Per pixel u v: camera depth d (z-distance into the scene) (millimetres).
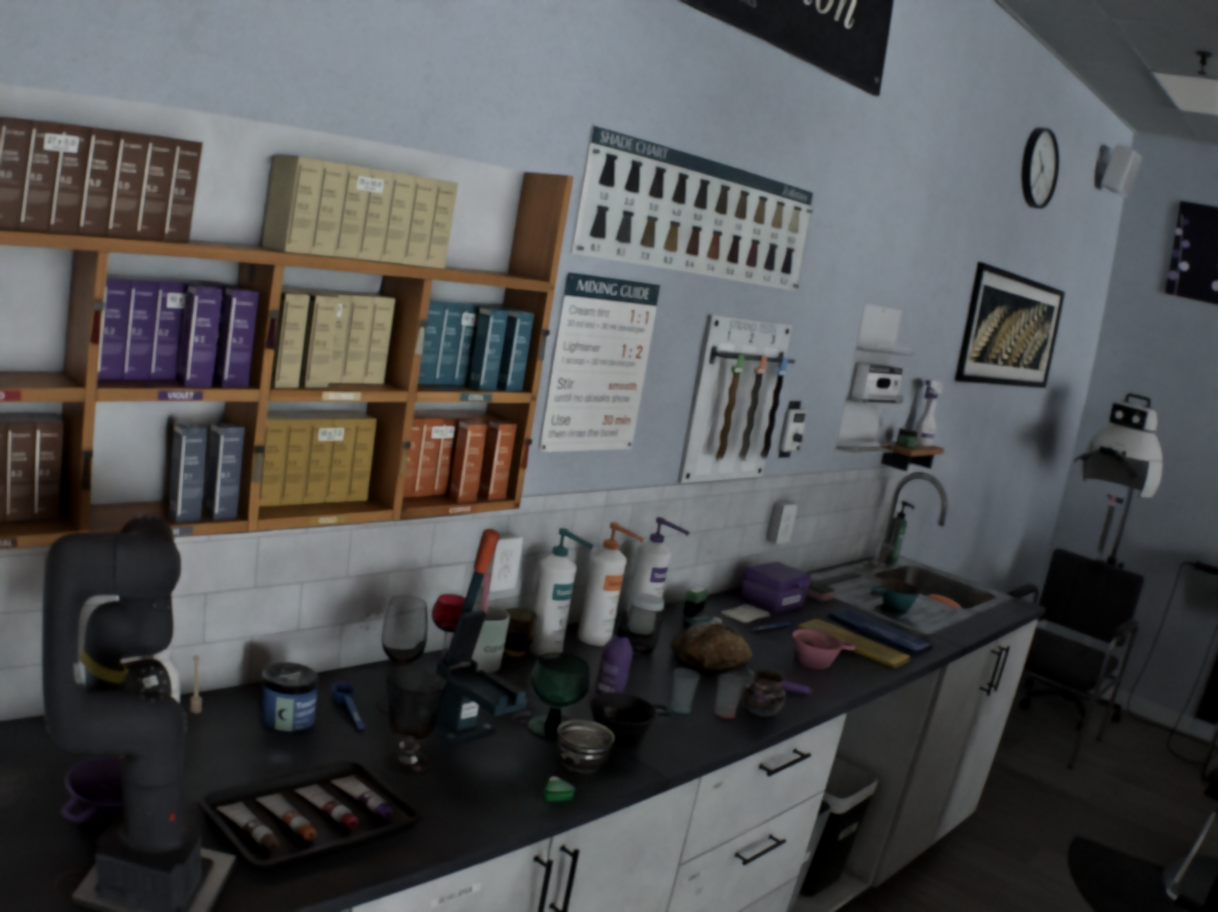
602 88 2042
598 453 2326
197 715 1636
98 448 1481
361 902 1272
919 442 3357
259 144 1544
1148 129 4451
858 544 3361
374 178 1601
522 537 2159
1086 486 4900
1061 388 4558
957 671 2711
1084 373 4782
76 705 1050
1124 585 4194
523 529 2206
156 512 1520
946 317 3438
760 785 2026
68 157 1235
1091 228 4392
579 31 1956
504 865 1496
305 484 1704
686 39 2176
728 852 2015
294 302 1546
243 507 1582
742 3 2231
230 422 1610
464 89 1804
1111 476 4373
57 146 1218
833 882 2761
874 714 2778
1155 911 2848
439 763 1652
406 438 1759
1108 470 4380
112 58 1333
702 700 2087
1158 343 4597
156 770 1096
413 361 1727
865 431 3200
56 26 1255
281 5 1502
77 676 1075
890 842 2753
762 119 2438
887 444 3177
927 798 2865
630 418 2366
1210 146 4322
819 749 2183
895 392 3172
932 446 3411
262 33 1494
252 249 1477
